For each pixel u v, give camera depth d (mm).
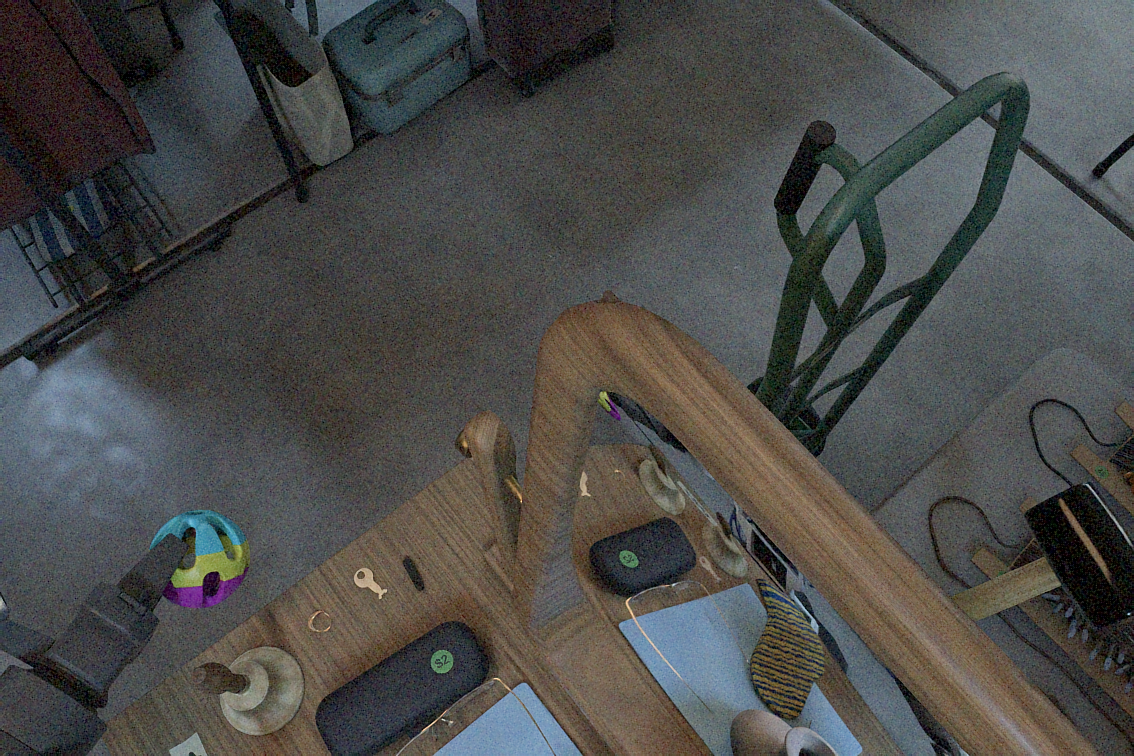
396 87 2024
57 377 1885
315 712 800
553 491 446
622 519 400
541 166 2135
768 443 264
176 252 1975
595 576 490
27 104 1556
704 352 281
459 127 2189
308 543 1728
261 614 839
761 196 2098
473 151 2155
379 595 846
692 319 1950
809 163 838
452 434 1830
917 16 2372
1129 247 2041
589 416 363
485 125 2192
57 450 1811
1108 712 900
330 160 2110
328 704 757
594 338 304
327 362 1902
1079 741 228
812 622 299
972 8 2389
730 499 298
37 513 1750
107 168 2043
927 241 2044
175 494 1770
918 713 272
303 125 1970
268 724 785
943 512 997
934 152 2161
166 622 1658
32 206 1709
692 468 310
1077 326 1946
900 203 2092
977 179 2125
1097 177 2133
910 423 1842
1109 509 644
